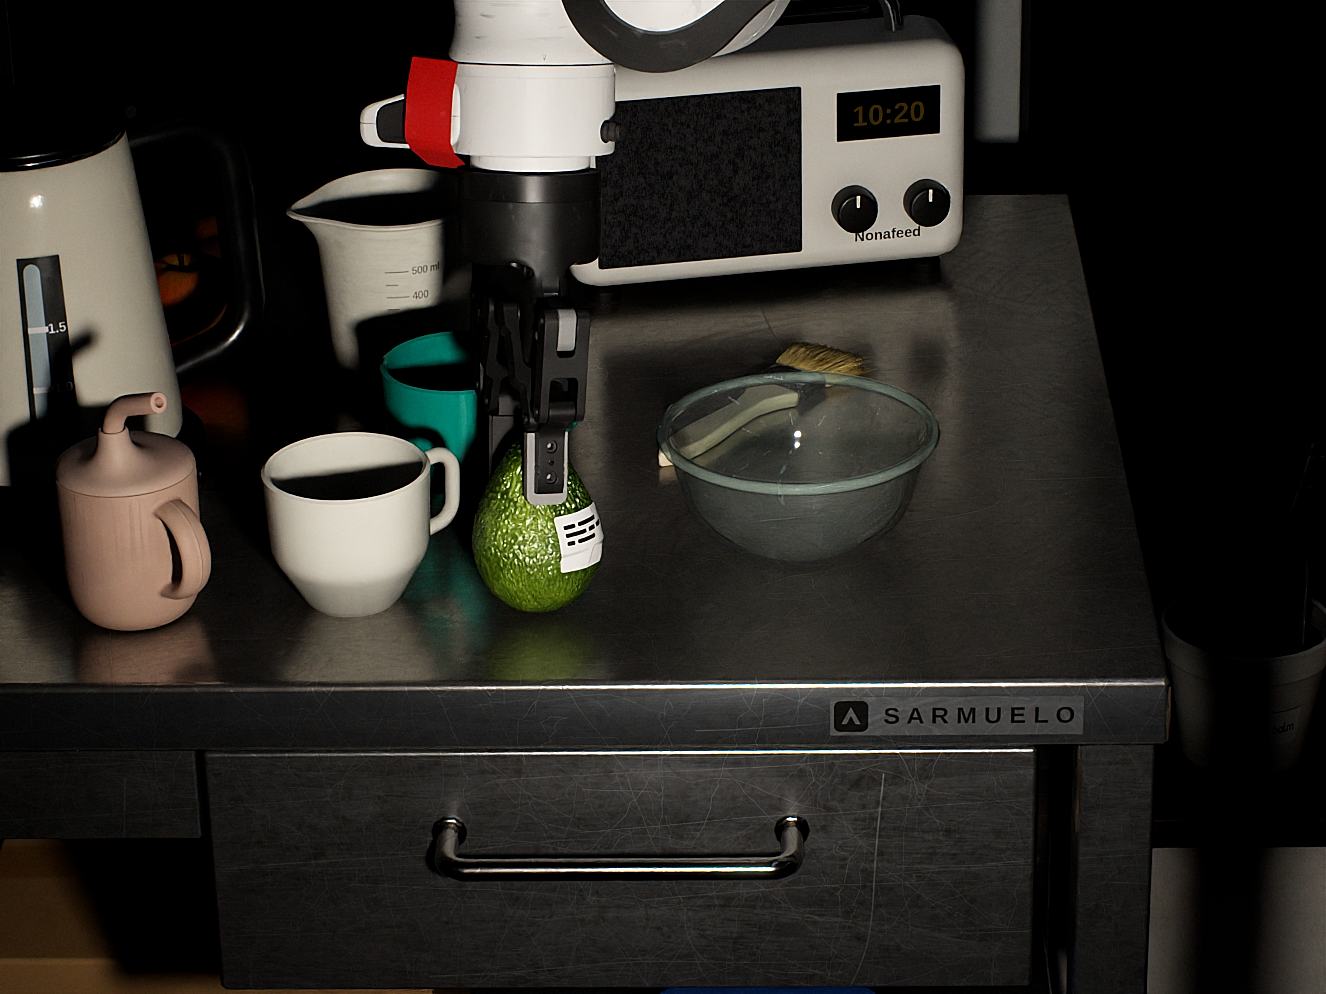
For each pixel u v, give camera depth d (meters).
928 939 1.996
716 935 1.999
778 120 2.347
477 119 1.919
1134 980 2.002
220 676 1.945
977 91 2.772
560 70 1.910
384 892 1.994
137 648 1.976
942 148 2.377
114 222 2.065
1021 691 1.925
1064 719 1.931
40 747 1.955
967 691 1.926
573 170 1.937
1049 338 2.324
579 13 1.828
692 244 2.370
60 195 2.037
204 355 2.170
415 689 1.935
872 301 2.385
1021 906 1.986
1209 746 2.813
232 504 2.133
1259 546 2.832
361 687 1.936
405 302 2.229
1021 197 2.546
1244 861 2.803
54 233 2.041
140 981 2.367
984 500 2.116
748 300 2.391
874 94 2.353
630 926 1.998
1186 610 2.858
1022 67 2.786
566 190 1.928
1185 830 2.770
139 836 1.984
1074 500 2.113
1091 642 1.958
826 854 1.976
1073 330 2.335
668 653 1.957
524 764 1.959
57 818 1.981
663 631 1.980
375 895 1.995
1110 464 2.156
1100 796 1.956
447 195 2.285
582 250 1.940
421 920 2.000
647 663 1.948
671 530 2.090
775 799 1.963
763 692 1.929
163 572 1.972
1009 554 2.053
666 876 1.932
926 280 2.415
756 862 1.931
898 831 1.969
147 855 2.476
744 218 2.370
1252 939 2.831
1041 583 2.021
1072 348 2.309
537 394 1.920
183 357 2.167
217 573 2.054
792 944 2.000
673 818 1.970
